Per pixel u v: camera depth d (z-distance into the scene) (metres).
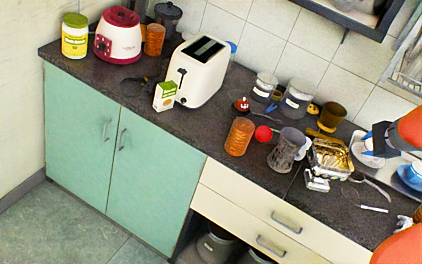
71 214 2.027
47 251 1.857
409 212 1.426
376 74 1.609
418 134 1.061
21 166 1.907
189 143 1.447
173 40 1.887
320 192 1.389
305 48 1.696
